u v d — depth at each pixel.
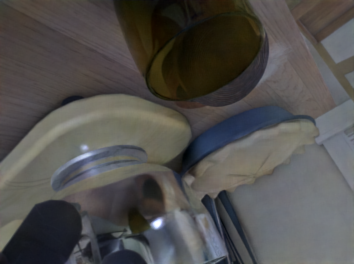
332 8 1.198
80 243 0.274
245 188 1.625
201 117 0.468
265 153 0.501
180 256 0.278
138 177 0.317
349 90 1.302
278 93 0.500
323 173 1.459
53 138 0.304
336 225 1.394
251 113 0.496
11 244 0.127
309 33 1.245
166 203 0.306
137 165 0.336
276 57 0.403
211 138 0.492
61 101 0.316
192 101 0.358
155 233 0.280
